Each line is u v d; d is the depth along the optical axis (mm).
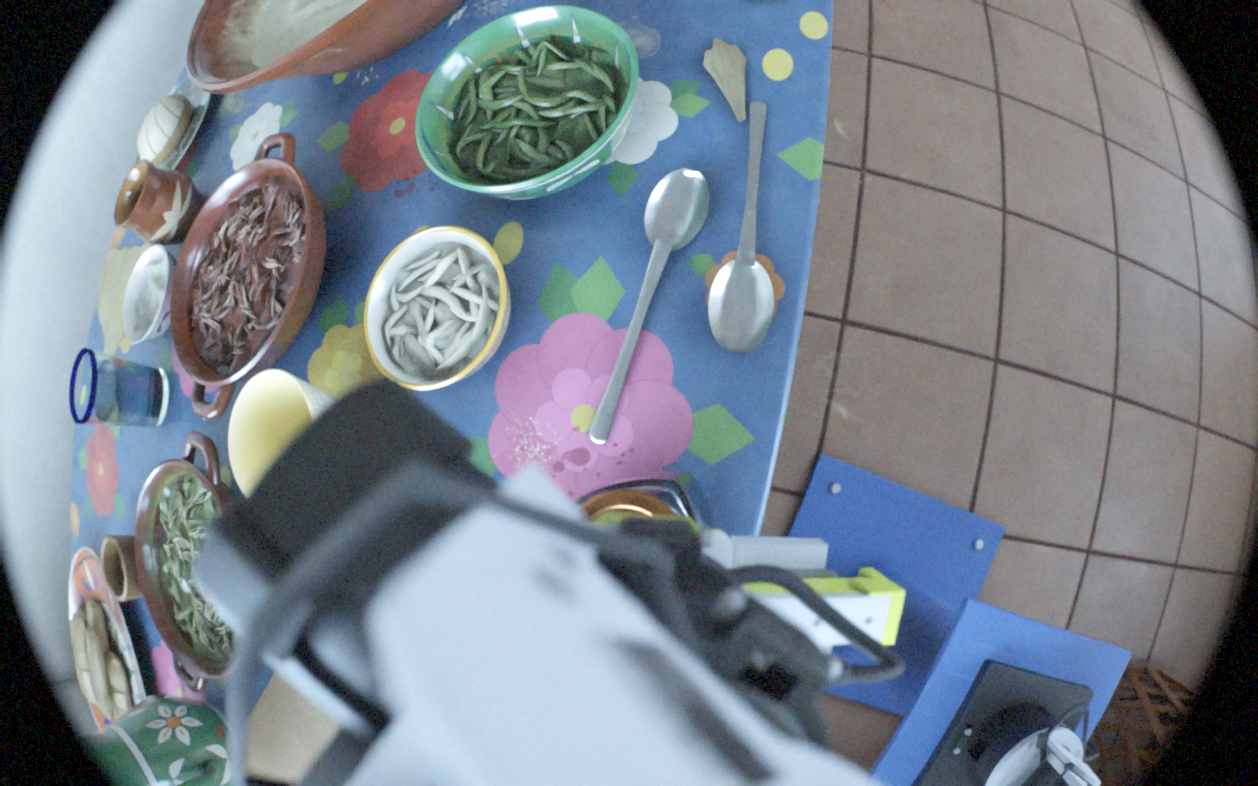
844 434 1070
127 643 461
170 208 447
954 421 1024
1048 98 1021
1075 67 1004
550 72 380
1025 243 1018
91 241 733
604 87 372
